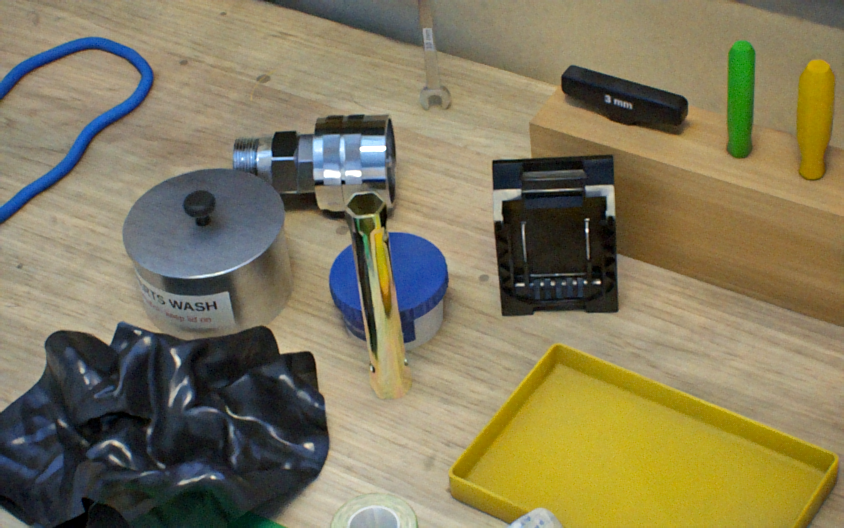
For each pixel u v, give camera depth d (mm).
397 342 1250
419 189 1426
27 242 1425
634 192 1309
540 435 1240
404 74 1526
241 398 1262
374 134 1371
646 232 1328
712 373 1268
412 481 1226
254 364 1283
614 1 1444
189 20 1605
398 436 1254
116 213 1439
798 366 1266
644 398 1252
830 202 1234
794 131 1432
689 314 1309
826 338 1281
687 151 1283
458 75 1519
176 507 1178
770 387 1255
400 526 1133
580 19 1473
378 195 1184
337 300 1296
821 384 1252
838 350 1272
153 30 1600
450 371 1292
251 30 1587
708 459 1213
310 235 1401
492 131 1466
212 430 1240
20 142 1510
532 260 1305
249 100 1521
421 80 1519
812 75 1195
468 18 1535
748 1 1378
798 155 1269
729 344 1285
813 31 1364
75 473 1214
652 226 1321
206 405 1242
